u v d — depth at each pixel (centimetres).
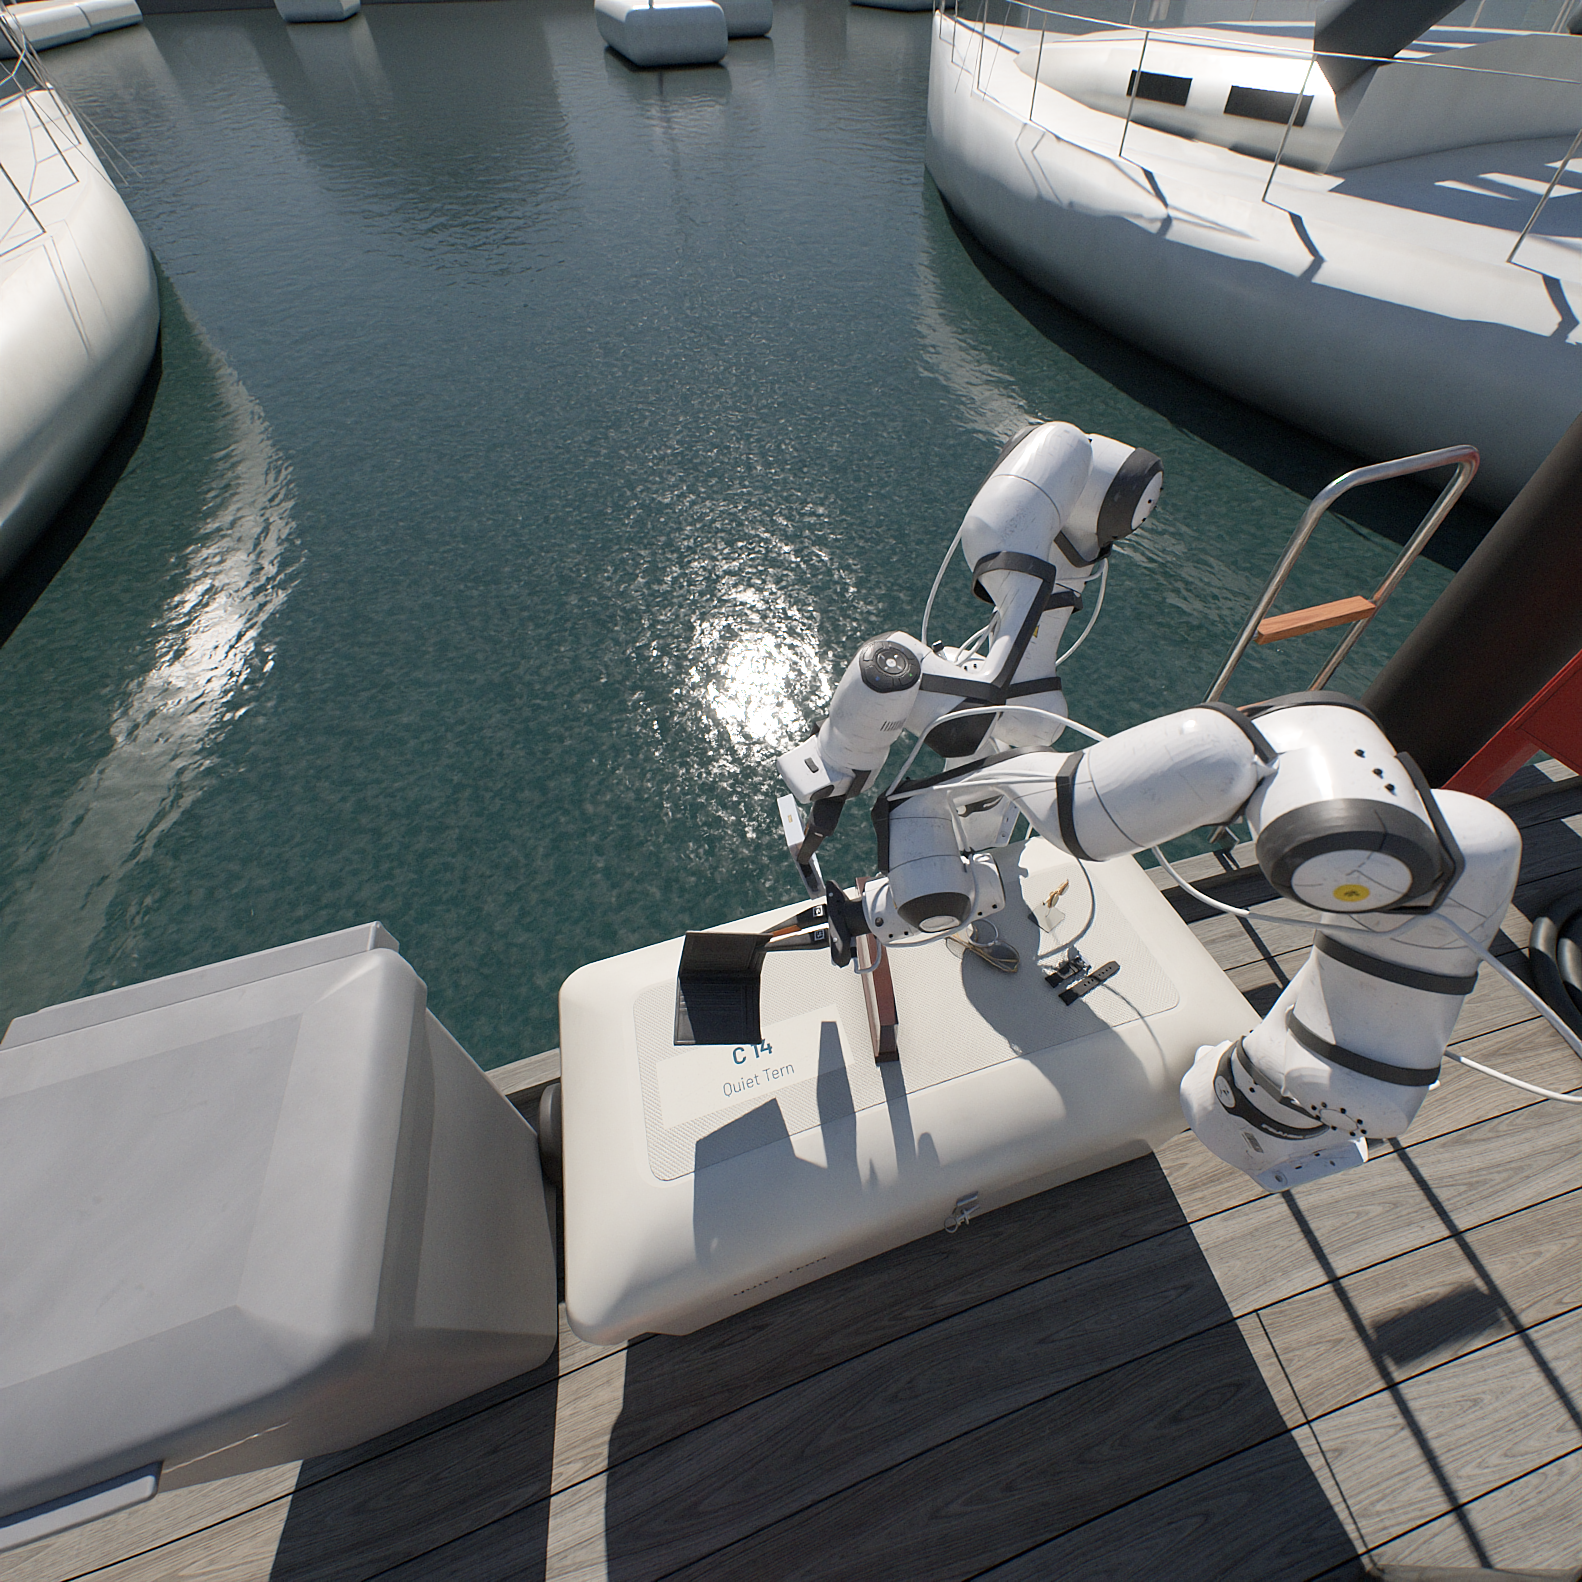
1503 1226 147.9
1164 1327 137.7
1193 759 58.6
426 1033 102.9
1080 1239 146.4
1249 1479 125.1
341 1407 90.7
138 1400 66.9
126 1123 81.8
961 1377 133.5
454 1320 96.0
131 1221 75.4
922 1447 127.9
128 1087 84.3
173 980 95.9
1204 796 59.1
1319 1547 120.2
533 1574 120.6
